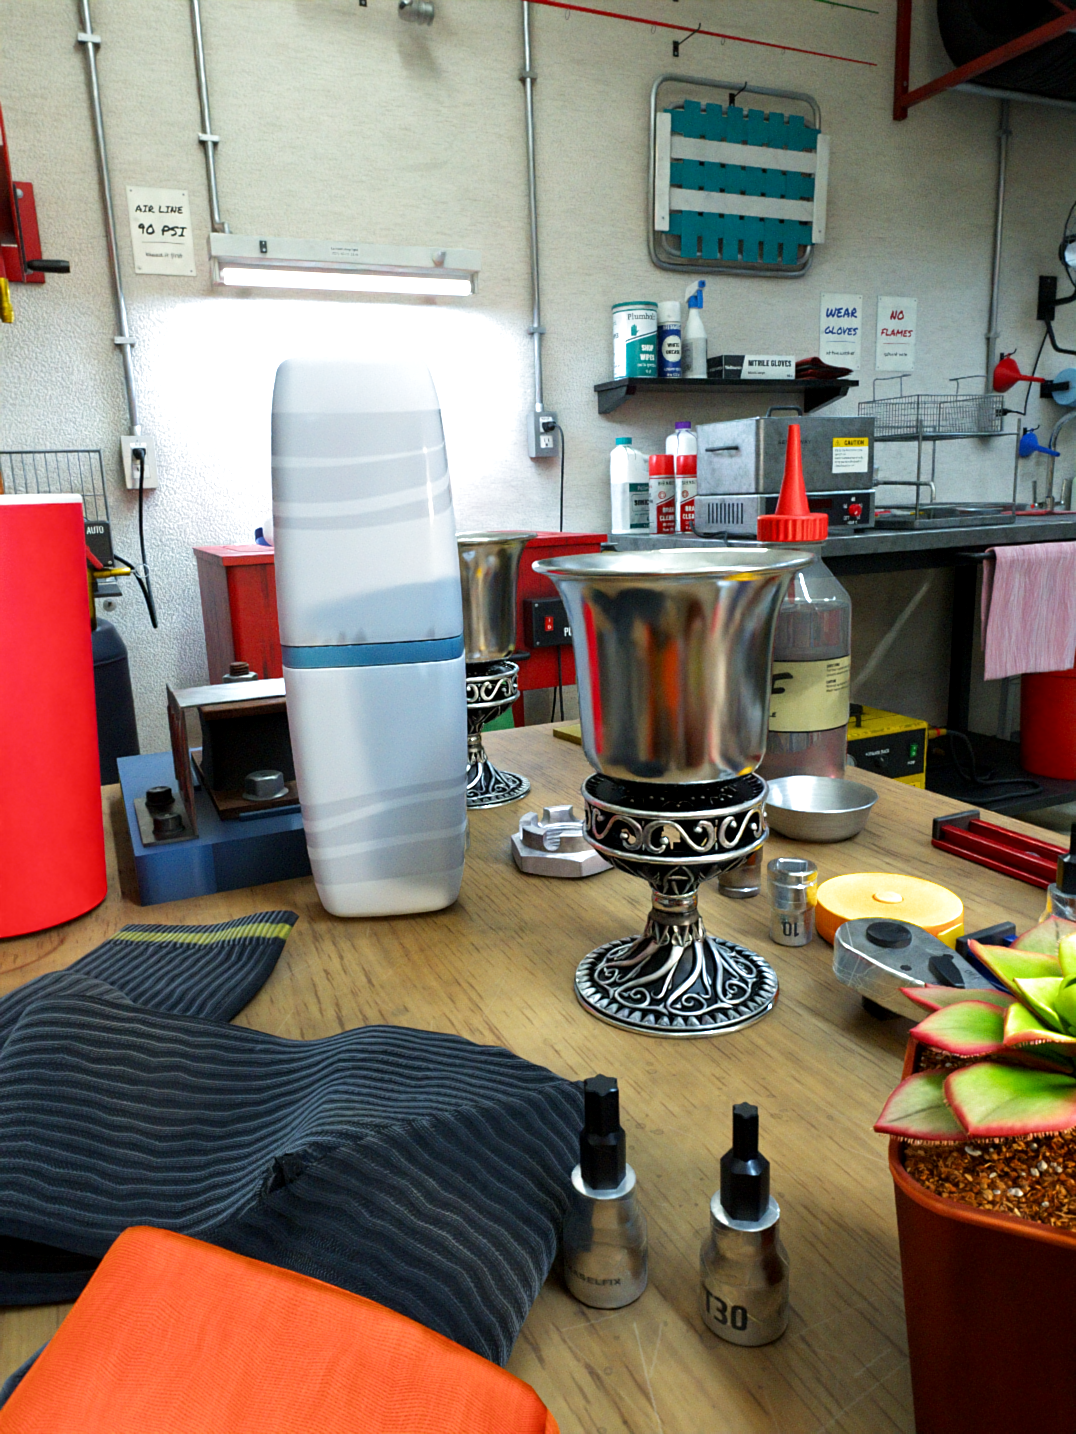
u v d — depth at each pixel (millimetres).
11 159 2097
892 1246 213
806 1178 235
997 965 174
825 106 2873
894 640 3348
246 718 474
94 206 2174
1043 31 2508
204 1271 132
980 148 3127
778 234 2830
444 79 2427
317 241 2220
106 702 1936
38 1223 201
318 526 346
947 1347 155
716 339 2864
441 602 357
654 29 2622
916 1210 151
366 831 372
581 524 2793
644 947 323
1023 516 2876
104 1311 130
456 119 2456
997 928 332
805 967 337
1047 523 2431
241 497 2408
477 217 2520
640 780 289
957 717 3418
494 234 2546
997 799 2627
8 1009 278
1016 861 407
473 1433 118
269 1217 202
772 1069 279
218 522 2397
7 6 2047
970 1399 156
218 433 2361
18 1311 205
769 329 2930
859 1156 242
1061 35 2541
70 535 375
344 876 377
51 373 2197
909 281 3107
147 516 2330
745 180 2749
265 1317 127
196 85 2212
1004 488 3429
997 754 3078
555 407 2699
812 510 2219
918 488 2322
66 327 2193
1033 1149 160
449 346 2550
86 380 2228
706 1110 262
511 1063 274
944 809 492
